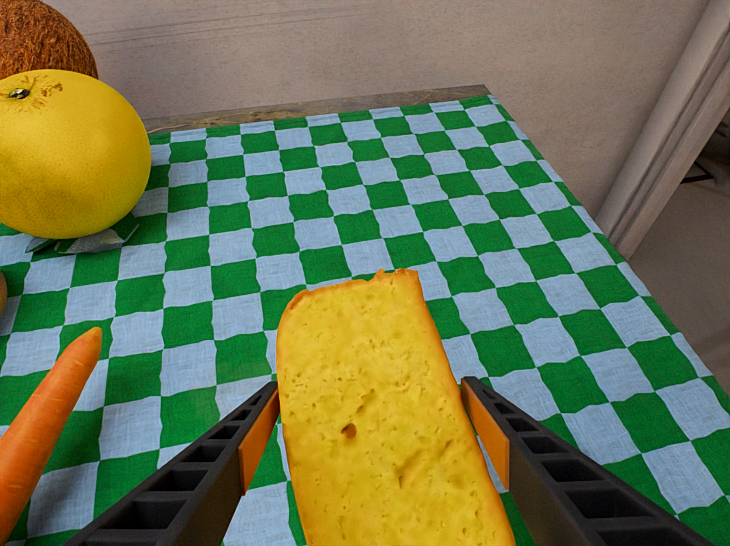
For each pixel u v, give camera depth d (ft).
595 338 0.999
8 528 0.658
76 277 1.065
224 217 1.205
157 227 1.175
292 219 1.207
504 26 2.401
